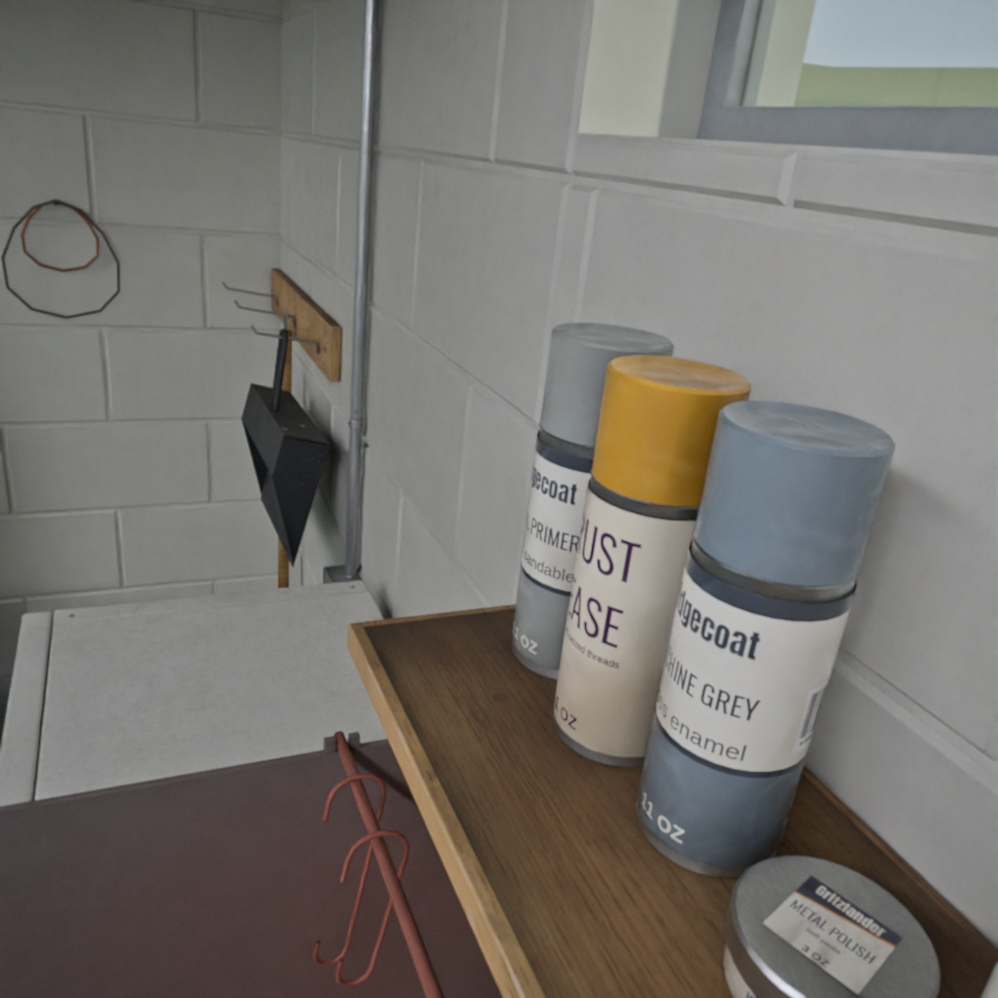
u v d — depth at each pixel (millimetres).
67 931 547
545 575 479
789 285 445
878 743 410
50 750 832
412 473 1065
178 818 545
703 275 510
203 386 1880
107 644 1006
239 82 1678
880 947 310
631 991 317
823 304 425
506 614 565
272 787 564
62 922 543
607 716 423
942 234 366
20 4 1502
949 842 377
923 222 372
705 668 342
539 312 714
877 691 413
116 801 523
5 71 1530
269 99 1709
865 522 314
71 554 1914
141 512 1937
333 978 658
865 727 417
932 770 383
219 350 1863
